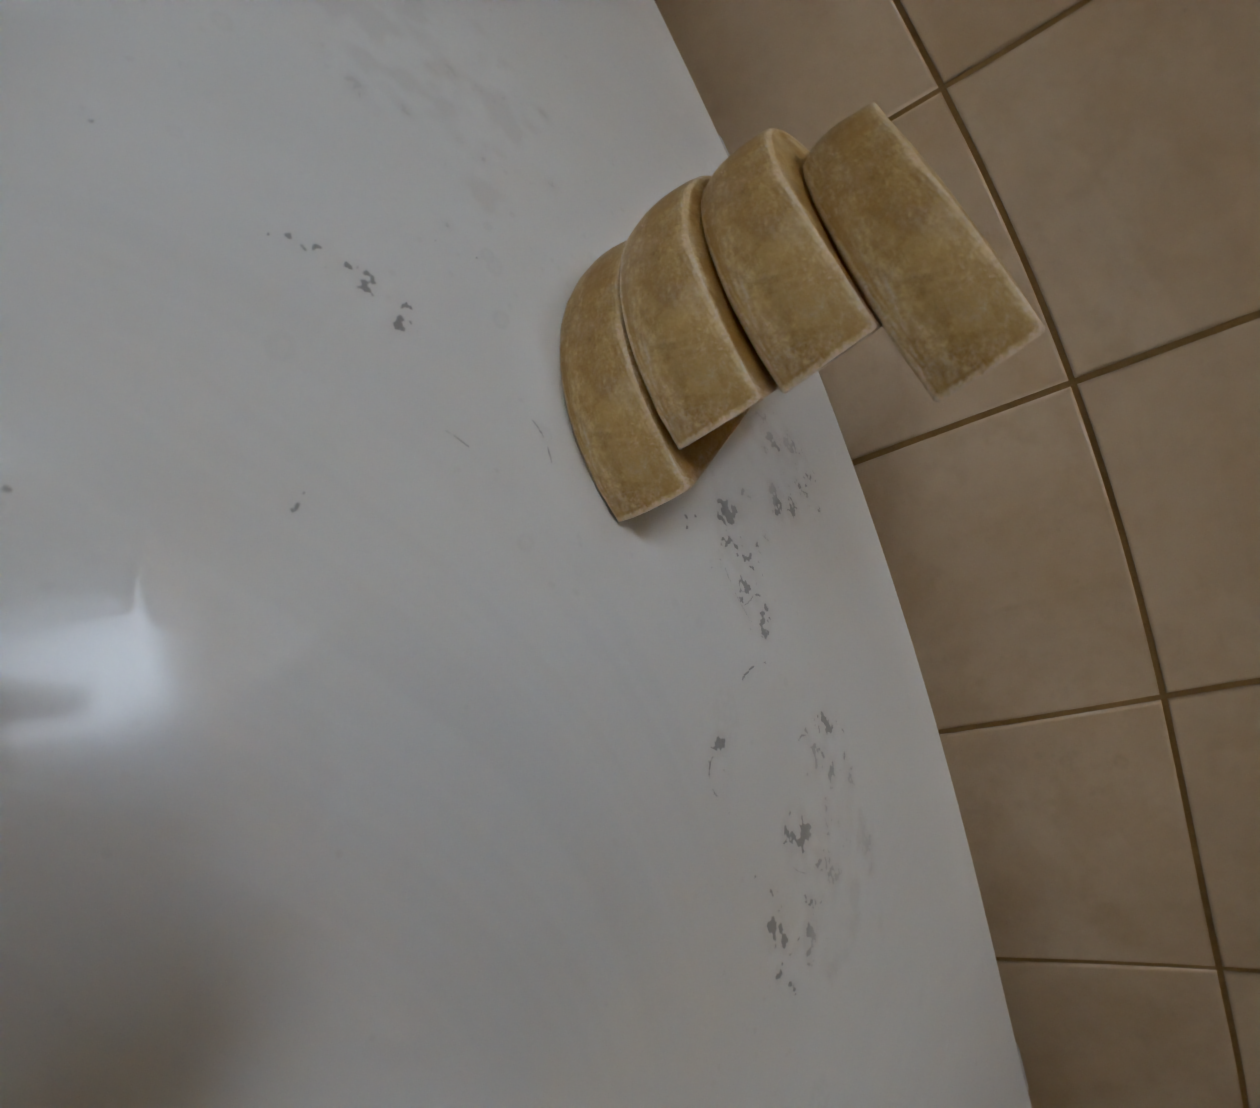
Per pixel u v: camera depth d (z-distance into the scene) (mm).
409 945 116
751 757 213
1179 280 293
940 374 132
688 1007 163
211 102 128
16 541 87
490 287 181
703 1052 162
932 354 131
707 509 232
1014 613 387
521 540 166
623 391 174
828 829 238
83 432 97
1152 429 318
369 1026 105
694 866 180
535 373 186
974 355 126
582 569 179
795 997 198
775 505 271
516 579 161
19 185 96
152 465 105
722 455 250
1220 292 283
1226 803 323
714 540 230
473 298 175
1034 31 305
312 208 143
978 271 120
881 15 350
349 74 161
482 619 151
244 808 102
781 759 226
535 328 191
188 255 118
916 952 271
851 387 424
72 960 78
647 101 298
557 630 167
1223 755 321
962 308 124
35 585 87
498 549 160
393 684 130
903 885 275
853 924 235
